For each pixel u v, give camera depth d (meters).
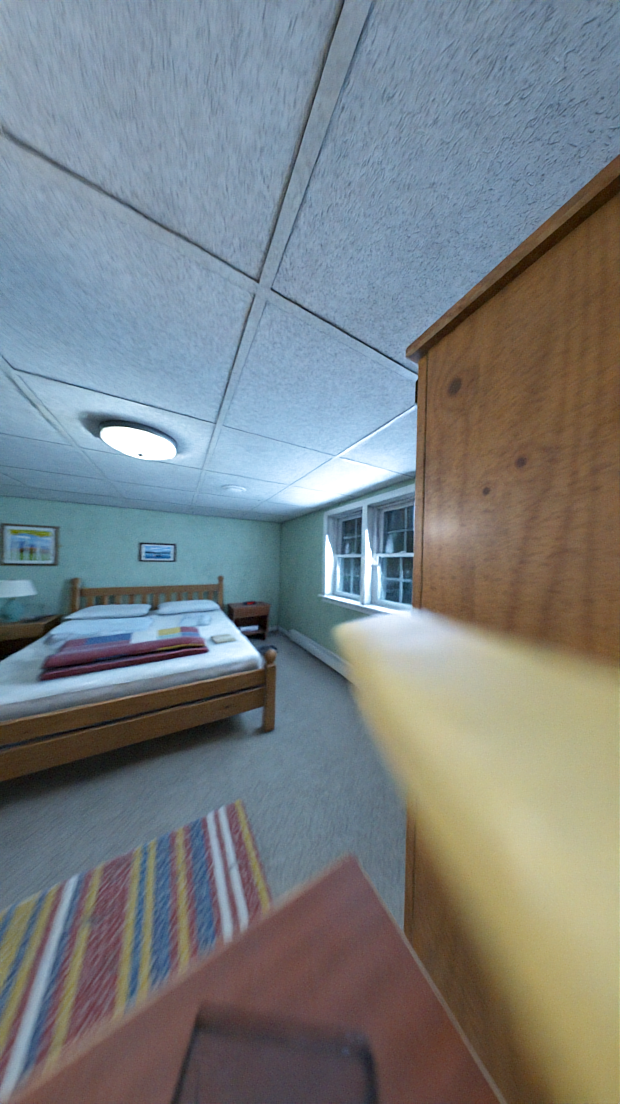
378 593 2.057
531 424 0.286
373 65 0.285
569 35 0.267
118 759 1.284
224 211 0.406
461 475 0.355
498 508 0.313
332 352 0.676
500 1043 0.295
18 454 1.388
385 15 0.258
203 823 0.976
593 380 0.244
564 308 0.264
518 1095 0.279
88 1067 0.128
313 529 2.874
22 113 0.319
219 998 0.148
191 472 1.631
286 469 1.550
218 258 0.469
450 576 0.365
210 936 0.684
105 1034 0.136
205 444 1.230
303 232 0.430
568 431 0.259
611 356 0.234
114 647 1.371
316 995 0.150
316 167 0.359
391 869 0.843
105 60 0.284
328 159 0.352
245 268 0.485
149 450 1.143
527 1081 0.273
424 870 0.388
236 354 0.688
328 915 0.184
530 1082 0.271
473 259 0.465
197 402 0.902
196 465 1.508
